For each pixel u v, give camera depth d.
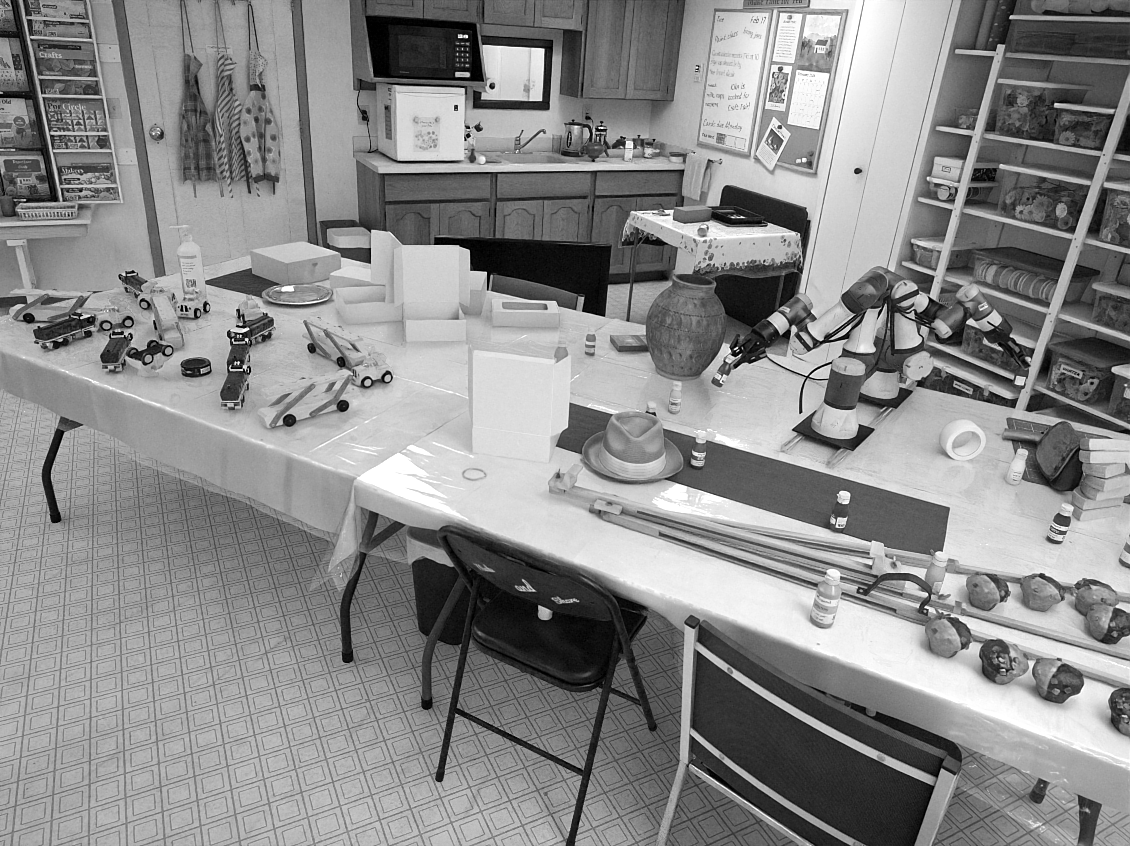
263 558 2.871
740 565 1.743
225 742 2.145
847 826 1.397
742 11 5.295
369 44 5.272
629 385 2.602
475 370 2.010
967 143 3.992
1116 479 1.971
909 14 3.844
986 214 3.663
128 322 2.758
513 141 5.971
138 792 1.992
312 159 5.413
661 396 2.539
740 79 5.413
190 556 2.854
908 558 1.779
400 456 2.080
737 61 5.414
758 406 2.518
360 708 2.280
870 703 1.499
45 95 4.543
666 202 6.098
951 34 3.666
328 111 5.335
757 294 5.454
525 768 2.132
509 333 2.967
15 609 2.552
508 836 1.950
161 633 2.498
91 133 4.714
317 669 2.404
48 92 4.572
